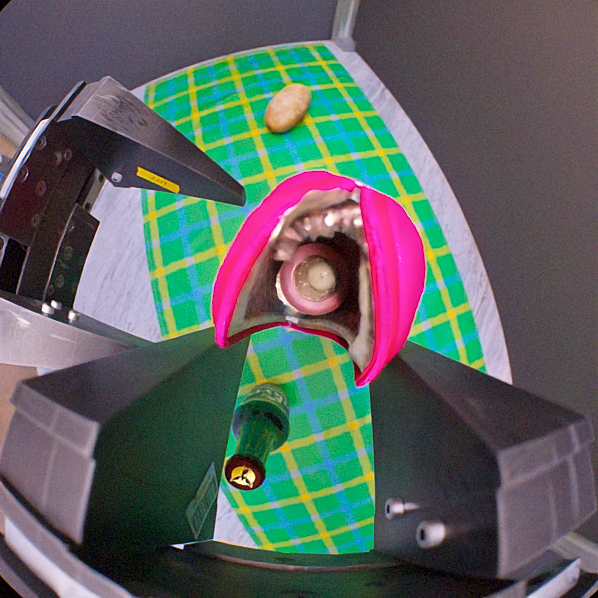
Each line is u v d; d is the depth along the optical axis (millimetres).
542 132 197
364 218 54
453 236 435
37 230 75
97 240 397
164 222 408
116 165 99
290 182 57
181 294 393
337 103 464
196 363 59
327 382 387
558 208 225
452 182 436
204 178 106
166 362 52
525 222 297
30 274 76
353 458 371
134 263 396
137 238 402
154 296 390
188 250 403
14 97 190
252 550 53
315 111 457
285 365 387
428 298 414
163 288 392
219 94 456
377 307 52
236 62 477
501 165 301
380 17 337
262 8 356
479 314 417
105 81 63
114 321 379
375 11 333
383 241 53
